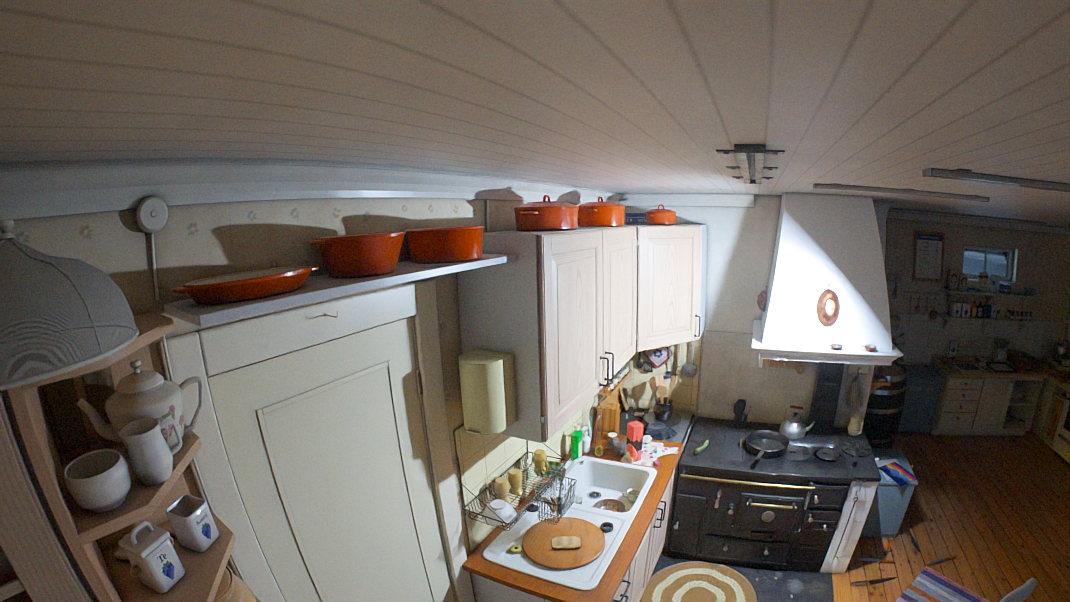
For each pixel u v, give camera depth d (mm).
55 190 422
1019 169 624
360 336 1195
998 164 629
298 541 944
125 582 421
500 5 289
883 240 2402
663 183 2127
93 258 518
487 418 1441
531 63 430
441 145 917
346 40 317
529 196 2005
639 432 2404
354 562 1123
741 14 282
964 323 3592
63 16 137
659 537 2398
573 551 1663
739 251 2881
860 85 394
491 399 1436
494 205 1780
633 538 1755
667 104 597
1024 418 2951
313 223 1024
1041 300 3025
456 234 1222
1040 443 2669
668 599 2243
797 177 1500
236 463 813
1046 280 2968
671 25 321
